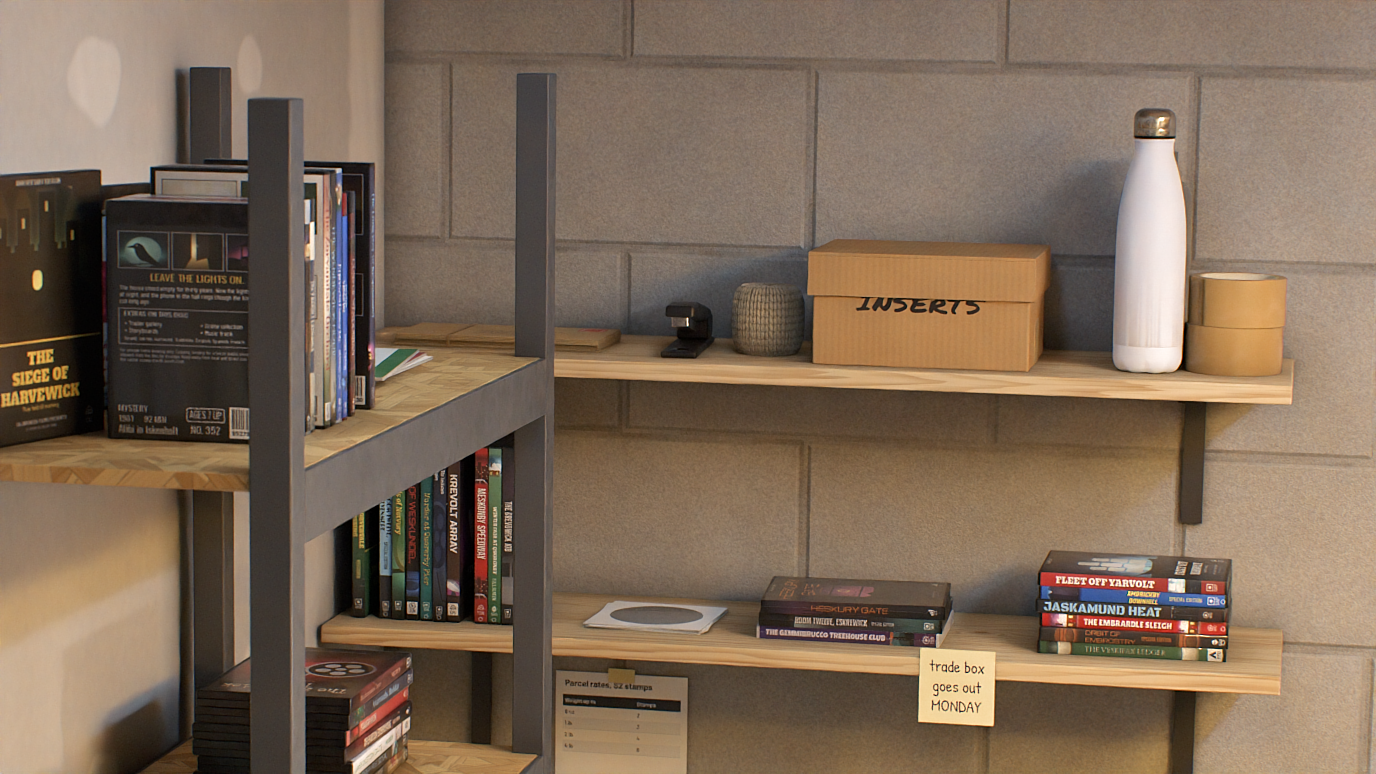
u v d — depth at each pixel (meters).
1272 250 3.303
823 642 3.245
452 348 3.290
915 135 3.361
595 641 3.242
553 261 2.797
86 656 2.675
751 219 3.407
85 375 2.275
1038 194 3.343
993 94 3.339
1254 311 3.131
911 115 3.359
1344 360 3.303
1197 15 3.287
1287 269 3.302
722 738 3.488
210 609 2.880
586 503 3.485
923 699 3.180
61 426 2.256
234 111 2.989
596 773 3.519
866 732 3.455
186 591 2.911
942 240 3.369
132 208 2.231
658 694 3.493
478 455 3.291
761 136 3.393
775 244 3.406
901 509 3.416
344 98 3.328
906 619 3.230
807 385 3.164
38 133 2.530
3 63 2.457
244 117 3.018
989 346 3.158
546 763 2.846
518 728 2.836
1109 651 3.192
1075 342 3.356
